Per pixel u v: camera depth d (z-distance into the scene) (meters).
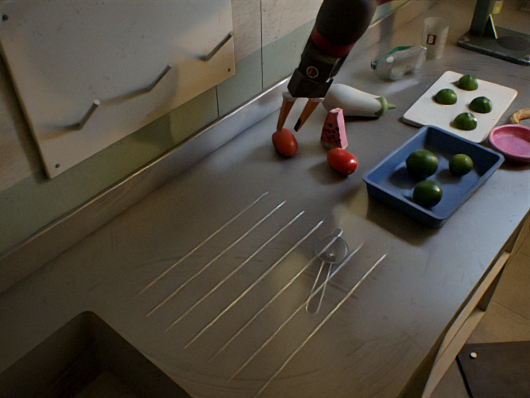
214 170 1.171
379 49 1.578
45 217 0.946
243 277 0.947
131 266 0.970
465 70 1.477
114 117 0.953
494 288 1.739
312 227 1.036
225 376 0.805
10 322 0.884
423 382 1.400
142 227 1.044
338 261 0.938
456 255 0.976
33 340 0.858
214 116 1.187
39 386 0.889
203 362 0.823
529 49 1.527
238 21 1.113
